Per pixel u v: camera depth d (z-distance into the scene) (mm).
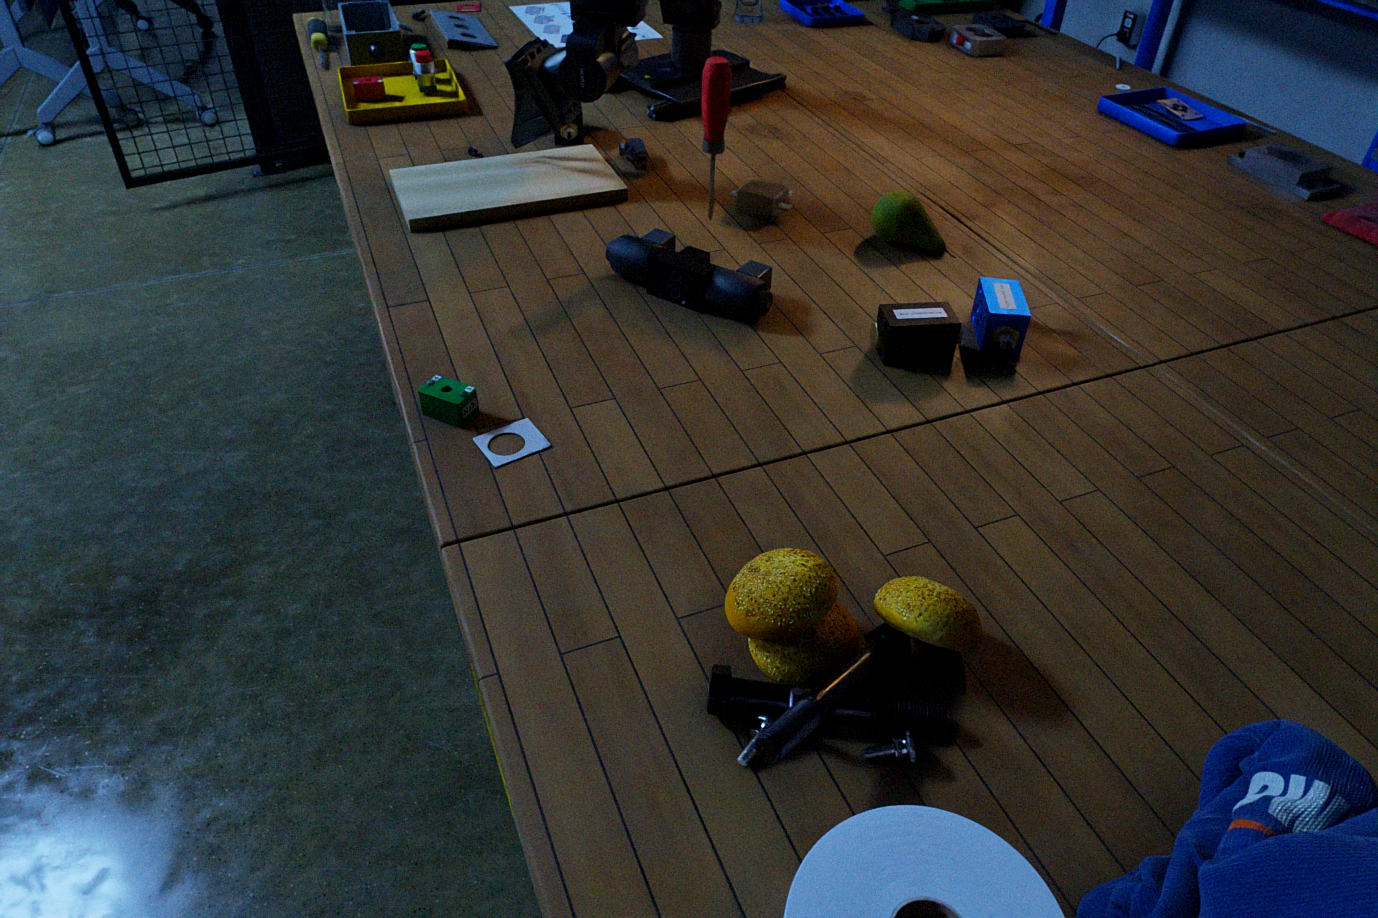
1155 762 583
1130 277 1073
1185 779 575
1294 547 738
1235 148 1404
